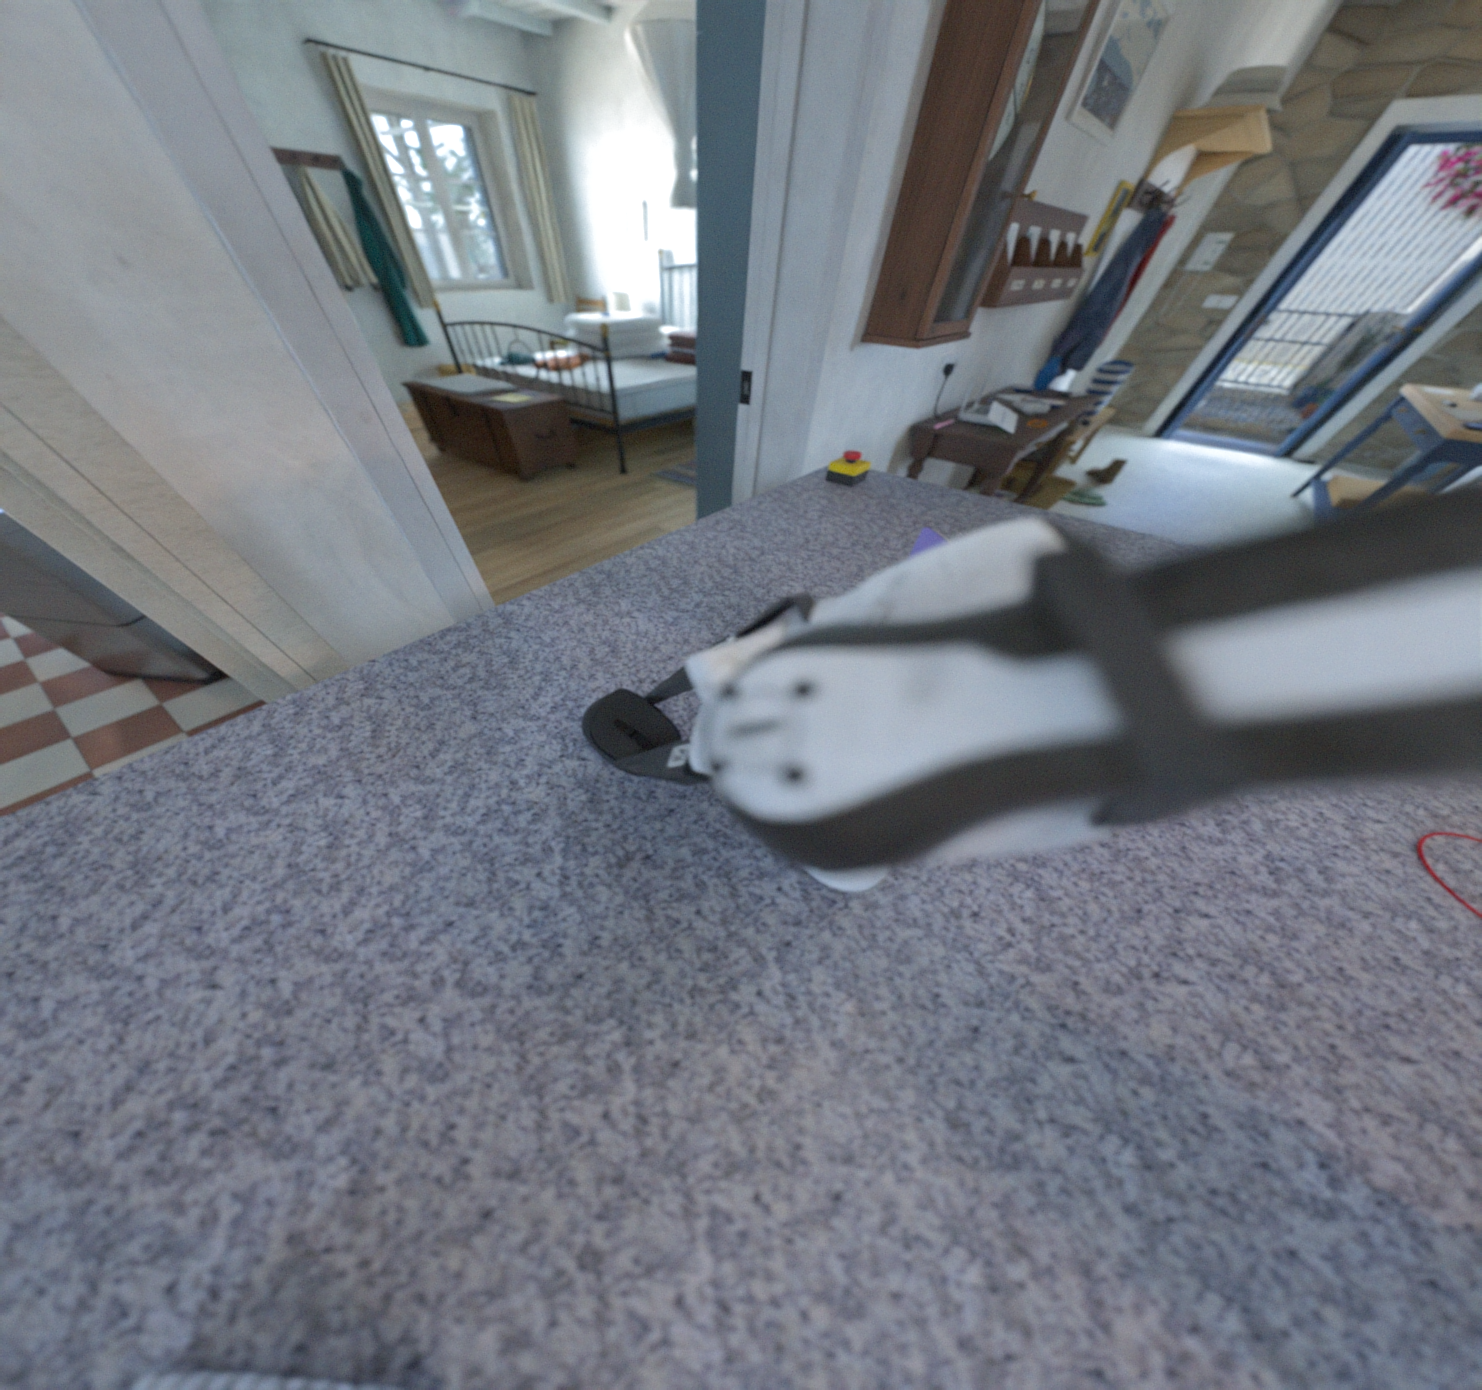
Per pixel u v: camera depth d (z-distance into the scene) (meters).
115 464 0.433
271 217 0.417
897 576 0.234
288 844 0.427
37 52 0.315
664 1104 0.306
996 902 0.409
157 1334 0.237
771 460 1.306
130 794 0.460
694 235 3.837
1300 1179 0.290
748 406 1.238
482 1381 0.230
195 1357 0.232
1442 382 3.285
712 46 1.205
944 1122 0.304
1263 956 0.383
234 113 0.374
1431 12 2.558
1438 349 3.215
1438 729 0.071
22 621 1.401
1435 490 0.081
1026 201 1.394
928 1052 0.330
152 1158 0.281
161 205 0.381
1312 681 0.081
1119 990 0.362
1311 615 0.083
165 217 0.386
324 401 0.514
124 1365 0.230
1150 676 0.090
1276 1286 0.259
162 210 0.383
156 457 0.457
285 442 0.519
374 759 0.499
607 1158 0.287
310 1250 0.258
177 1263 0.253
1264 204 3.227
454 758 0.504
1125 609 0.097
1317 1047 0.339
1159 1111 0.311
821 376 1.173
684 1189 0.279
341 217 3.475
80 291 0.377
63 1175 0.275
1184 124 1.894
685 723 0.551
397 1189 0.275
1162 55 1.508
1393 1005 0.360
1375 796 0.504
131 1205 0.268
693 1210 0.273
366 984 0.350
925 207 0.983
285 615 0.606
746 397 1.224
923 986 0.360
